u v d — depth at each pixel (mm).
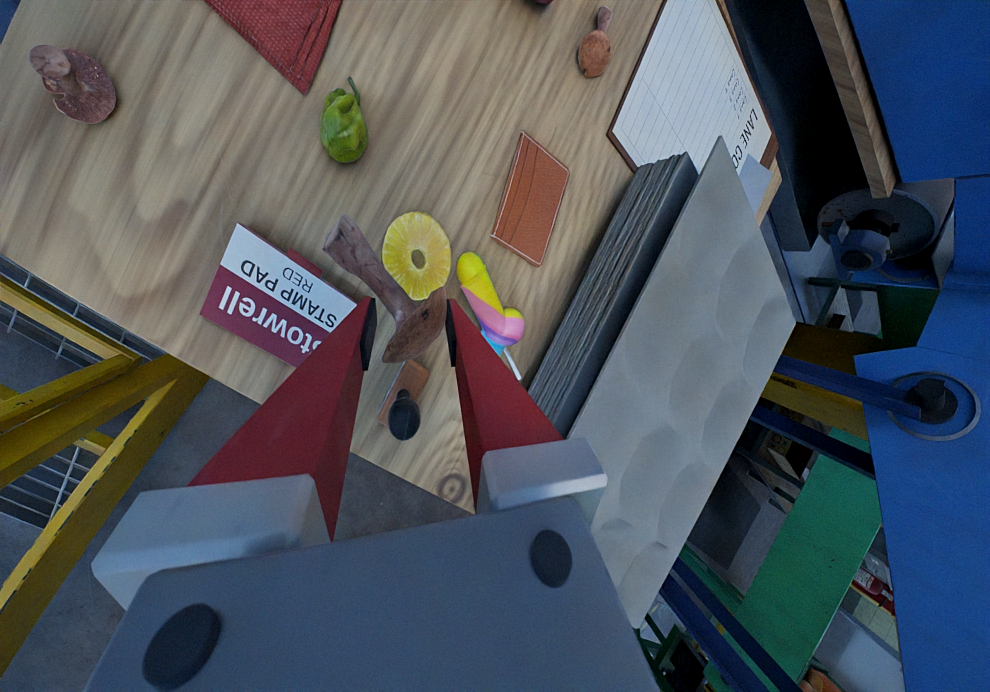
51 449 382
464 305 328
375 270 115
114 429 843
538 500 58
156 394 640
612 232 337
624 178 373
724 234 301
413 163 280
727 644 547
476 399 82
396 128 269
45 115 184
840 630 4651
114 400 478
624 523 323
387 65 256
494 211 319
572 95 325
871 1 347
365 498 1193
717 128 410
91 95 185
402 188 281
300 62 229
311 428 65
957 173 400
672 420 322
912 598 406
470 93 286
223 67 216
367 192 271
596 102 337
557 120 324
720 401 383
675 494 388
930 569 403
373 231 279
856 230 542
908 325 606
